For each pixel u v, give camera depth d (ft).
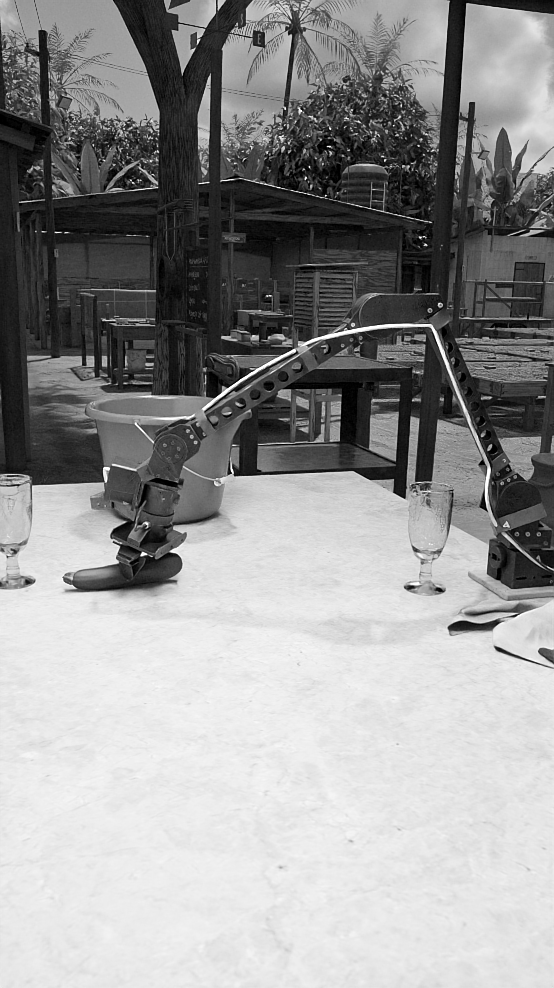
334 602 4.751
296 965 2.237
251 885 2.523
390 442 25.415
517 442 25.915
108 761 3.144
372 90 111.118
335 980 2.193
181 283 23.911
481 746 3.311
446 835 2.774
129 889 2.496
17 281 19.625
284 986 2.171
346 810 2.889
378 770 3.129
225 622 4.436
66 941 2.300
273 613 4.572
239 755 3.204
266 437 25.724
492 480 4.885
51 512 6.408
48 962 2.230
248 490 7.227
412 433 27.033
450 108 14.477
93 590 4.842
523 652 4.136
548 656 4.051
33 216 55.328
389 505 6.854
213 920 2.384
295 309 23.915
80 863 2.601
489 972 2.233
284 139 115.077
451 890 2.526
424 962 2.259
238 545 5.725
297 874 2.574
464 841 2.747
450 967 2.245
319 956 2.268
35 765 3.109
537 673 3.946
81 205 53.023
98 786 2.990
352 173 82.515
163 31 24.983
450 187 14.750
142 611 4.556
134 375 40.984
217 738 3.318
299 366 10.859
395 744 3.308
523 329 62.386
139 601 4.695
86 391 34.891
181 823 2.799
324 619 4.508
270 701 3.618
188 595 4.801
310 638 4.264
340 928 2.367
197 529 6.067
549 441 23.221
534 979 2.216
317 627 4.402
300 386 11.583
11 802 2.891
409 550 5.711
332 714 3.523
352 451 12.215
